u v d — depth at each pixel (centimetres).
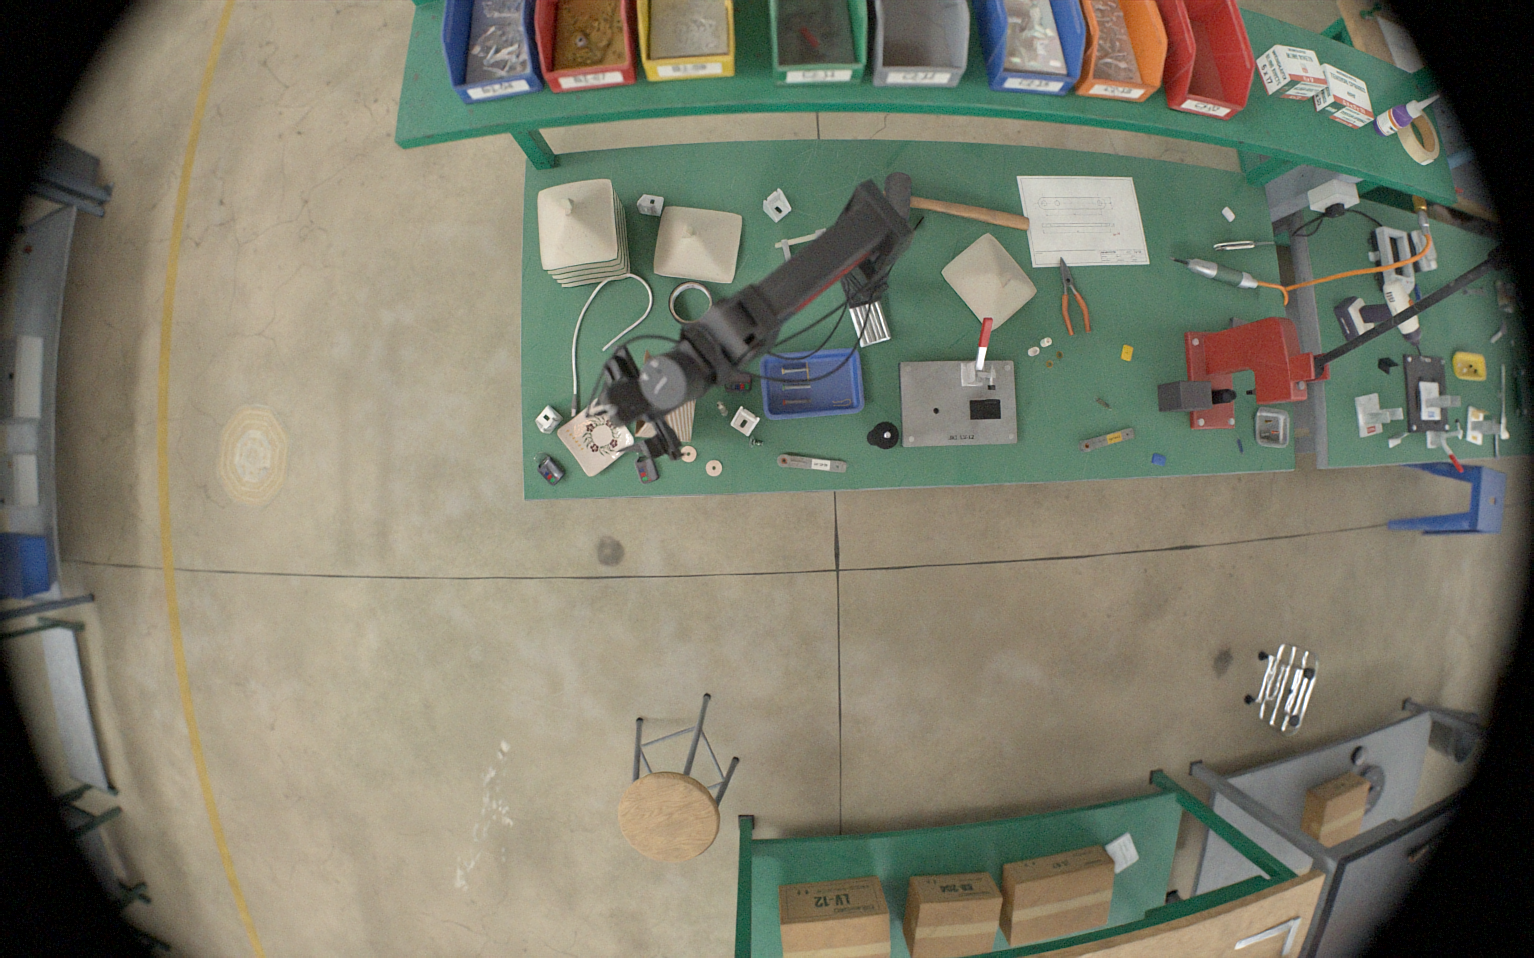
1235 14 55.3
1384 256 109.1
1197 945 112.7
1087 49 57.6
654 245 112.7
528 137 99.7
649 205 108.7
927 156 112.7
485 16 60.7
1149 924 121.3
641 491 112.7
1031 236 112.6
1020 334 112.7
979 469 112.7
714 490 112.7
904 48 61.6
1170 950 112.7
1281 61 57.5
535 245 112.7
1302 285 110.9
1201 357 110.9
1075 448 112.7
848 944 160.7
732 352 64.0
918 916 165.9
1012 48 59.7
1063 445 112.7
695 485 112.7
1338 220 112.7
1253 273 112.7
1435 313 112.7
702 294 112.7
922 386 111.1
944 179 112.7
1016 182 112.7
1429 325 112.7
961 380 111.1
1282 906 112.7
